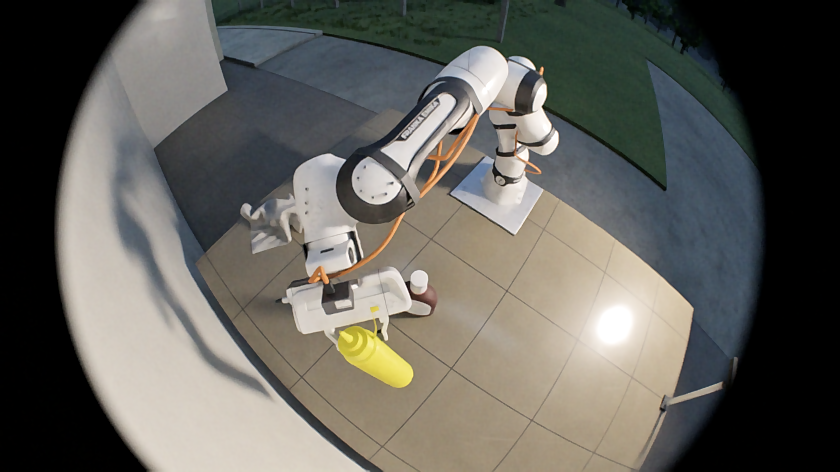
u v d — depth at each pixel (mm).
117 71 1373
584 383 741
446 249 1013
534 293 925
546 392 738
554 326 858
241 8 7060
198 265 939
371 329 856
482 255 1002
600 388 722
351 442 659
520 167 967
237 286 907
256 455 313
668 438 968
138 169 1034
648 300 888
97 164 406
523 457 622
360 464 657
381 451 648
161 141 2621
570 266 980
